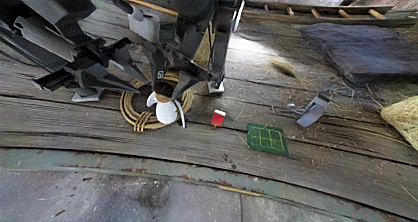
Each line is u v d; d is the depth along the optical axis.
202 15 0.215
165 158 0.526
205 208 1.161
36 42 0.231
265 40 1.238
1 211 1.122
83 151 0.523
